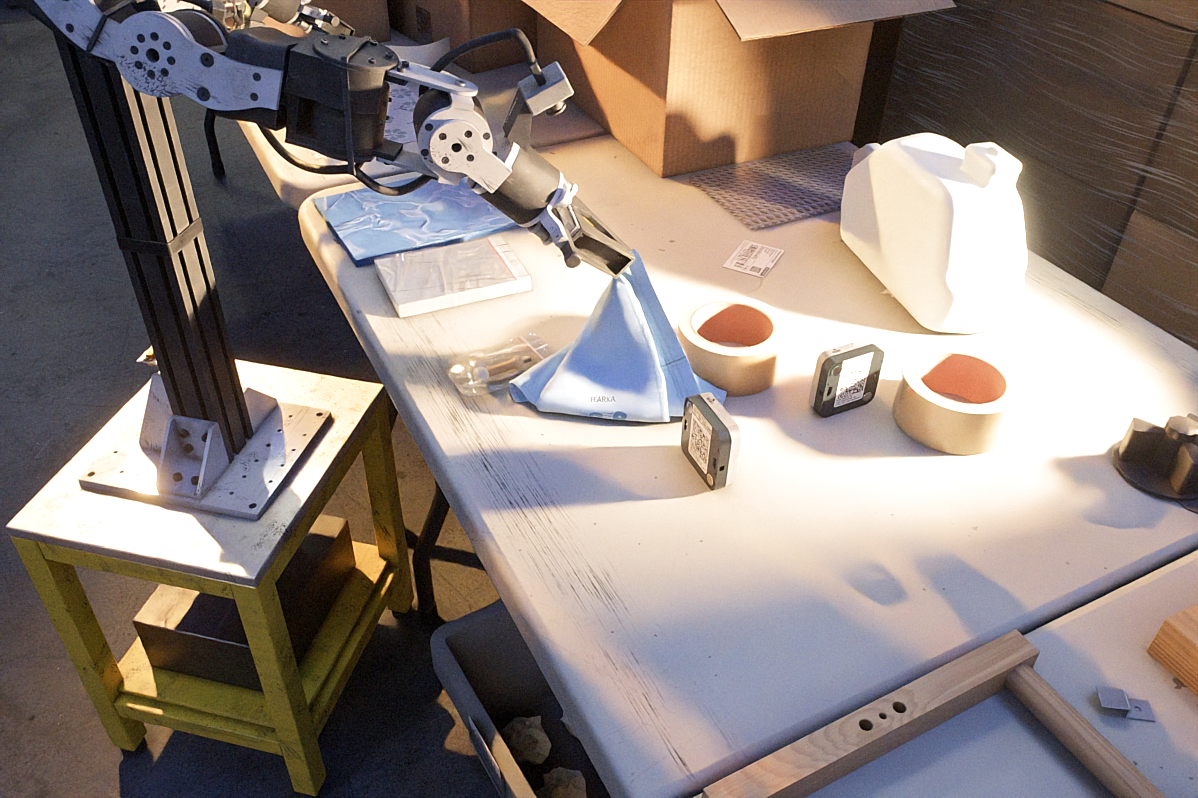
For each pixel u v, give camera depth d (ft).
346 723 4.877
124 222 3.402
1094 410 3.053
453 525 5.953
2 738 4.774
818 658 2.299
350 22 5.385
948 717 2.167
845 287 3.591
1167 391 3.137
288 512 3.853
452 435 2.898
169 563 3.652
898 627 2.375
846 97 4.454
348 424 4.278
